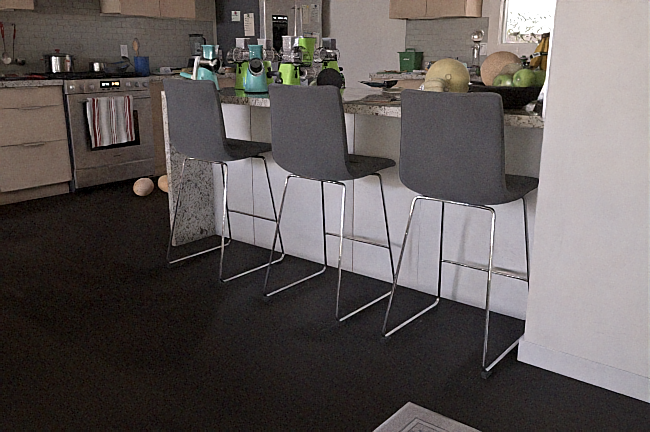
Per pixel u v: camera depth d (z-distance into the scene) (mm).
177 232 3619
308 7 6513
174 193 3555
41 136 4672
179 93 2924
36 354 2348
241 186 3613
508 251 2621
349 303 2812
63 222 4134
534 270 2196
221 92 3321
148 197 4831
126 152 5199
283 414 1958
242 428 1887
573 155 2029
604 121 1948
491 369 2234
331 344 2421
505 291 2668
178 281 3080
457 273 2802
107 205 4583
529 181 2249
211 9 6493
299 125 2494
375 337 2480
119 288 2992
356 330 2542
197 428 1888
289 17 6330
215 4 6457
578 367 2153
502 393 2079
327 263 3301
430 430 1869
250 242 3664
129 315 2688
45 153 4718
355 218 3115
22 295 2910
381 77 5870
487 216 2649
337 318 2559
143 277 3135
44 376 2191
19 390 2102
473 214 2690
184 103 2921
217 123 2862
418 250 2913
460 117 2032
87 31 5453
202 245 3646
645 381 2019
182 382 2147
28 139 4600
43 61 5009
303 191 3306
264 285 2812
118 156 5145
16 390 2102
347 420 1927
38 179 4709
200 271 3219
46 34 5176
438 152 2119
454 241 2778
